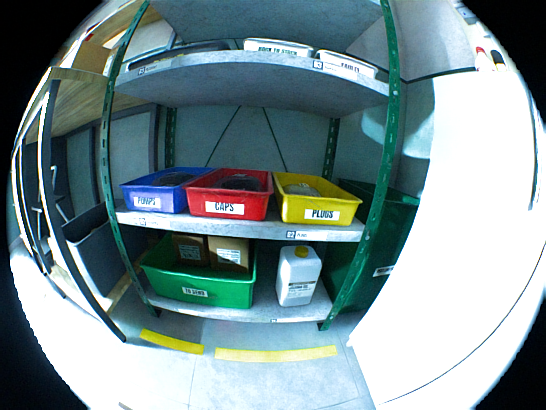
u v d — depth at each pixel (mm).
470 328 97
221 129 642
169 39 375
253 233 372
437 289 205
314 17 303
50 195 108
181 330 468
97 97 230
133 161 627
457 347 102
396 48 218
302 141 696
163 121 585
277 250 891
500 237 90
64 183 479
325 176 742
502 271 74
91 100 222
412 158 667
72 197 594
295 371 396
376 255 514
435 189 242
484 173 124
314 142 701
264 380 355
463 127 151
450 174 202
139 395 143
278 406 265
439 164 227
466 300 131
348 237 403
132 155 614
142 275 659
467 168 160
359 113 660
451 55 218
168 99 422
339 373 379
